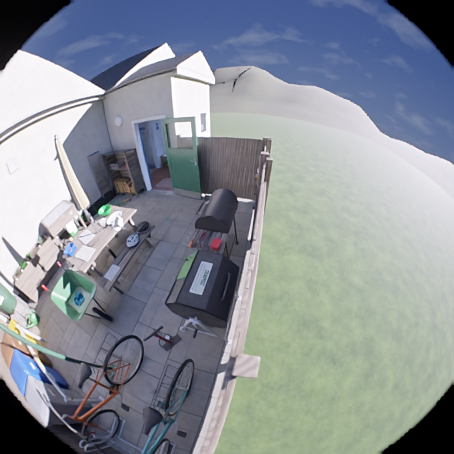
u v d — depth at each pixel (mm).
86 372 568
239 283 2281
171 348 1538
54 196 2193
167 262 2534
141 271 2368
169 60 2480
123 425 557
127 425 580
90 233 1969
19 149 996
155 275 2333
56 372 681
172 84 2389
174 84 2447
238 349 649
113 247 2715
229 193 2184
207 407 1003
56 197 2253
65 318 1470
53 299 1214
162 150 5579
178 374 915
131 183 4014
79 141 2488
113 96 2560
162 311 1905
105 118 2988
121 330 1605
